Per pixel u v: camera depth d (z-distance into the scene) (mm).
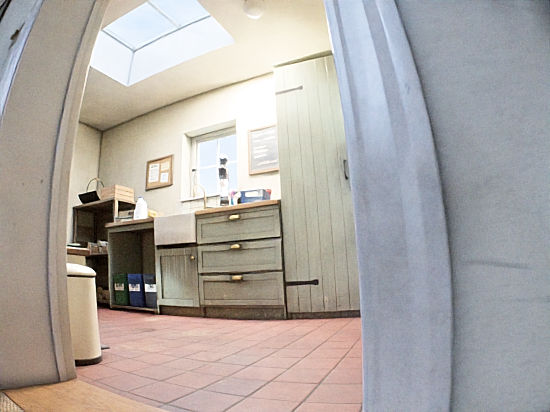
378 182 295
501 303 246
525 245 246
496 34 278
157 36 3340
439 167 288
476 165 275
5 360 615
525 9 265
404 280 272
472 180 274
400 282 273
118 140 4233
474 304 256
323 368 1089
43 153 866
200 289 2741
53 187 888
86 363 1011
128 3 2165
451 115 289
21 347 681
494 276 254
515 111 264
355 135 315
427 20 310
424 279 259
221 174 2958
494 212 262
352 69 321
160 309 2916
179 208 3617
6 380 593
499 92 273
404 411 248
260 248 2610
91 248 3668
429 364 243
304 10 2527
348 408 701
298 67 2763
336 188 2478
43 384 706
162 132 3919
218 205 3434
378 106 304
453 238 274
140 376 980
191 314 2796
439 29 304
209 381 976
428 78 303
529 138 256
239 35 2817
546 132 249
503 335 240
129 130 4175
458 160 282
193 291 2764
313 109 2647
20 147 780
